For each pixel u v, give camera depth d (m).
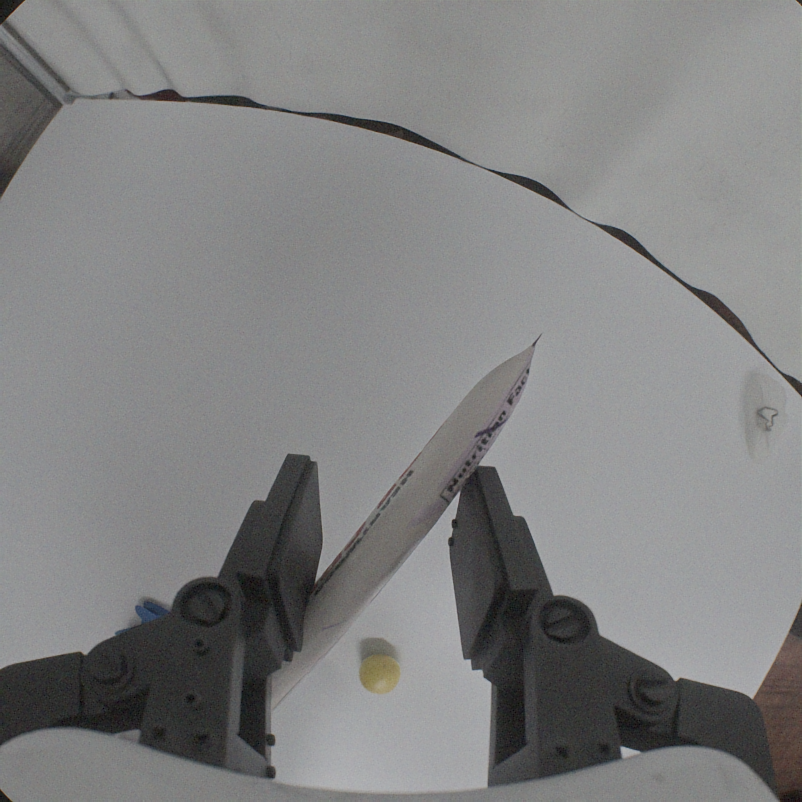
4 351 0.357
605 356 0.394
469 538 0.078
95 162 0.379
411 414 0.381
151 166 0.383
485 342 0.388
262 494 0.371
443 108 0.330
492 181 0.400
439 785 0.356
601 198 0.353
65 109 0.381
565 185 0.376
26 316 0.362
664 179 0.283
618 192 0.330
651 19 0.135
